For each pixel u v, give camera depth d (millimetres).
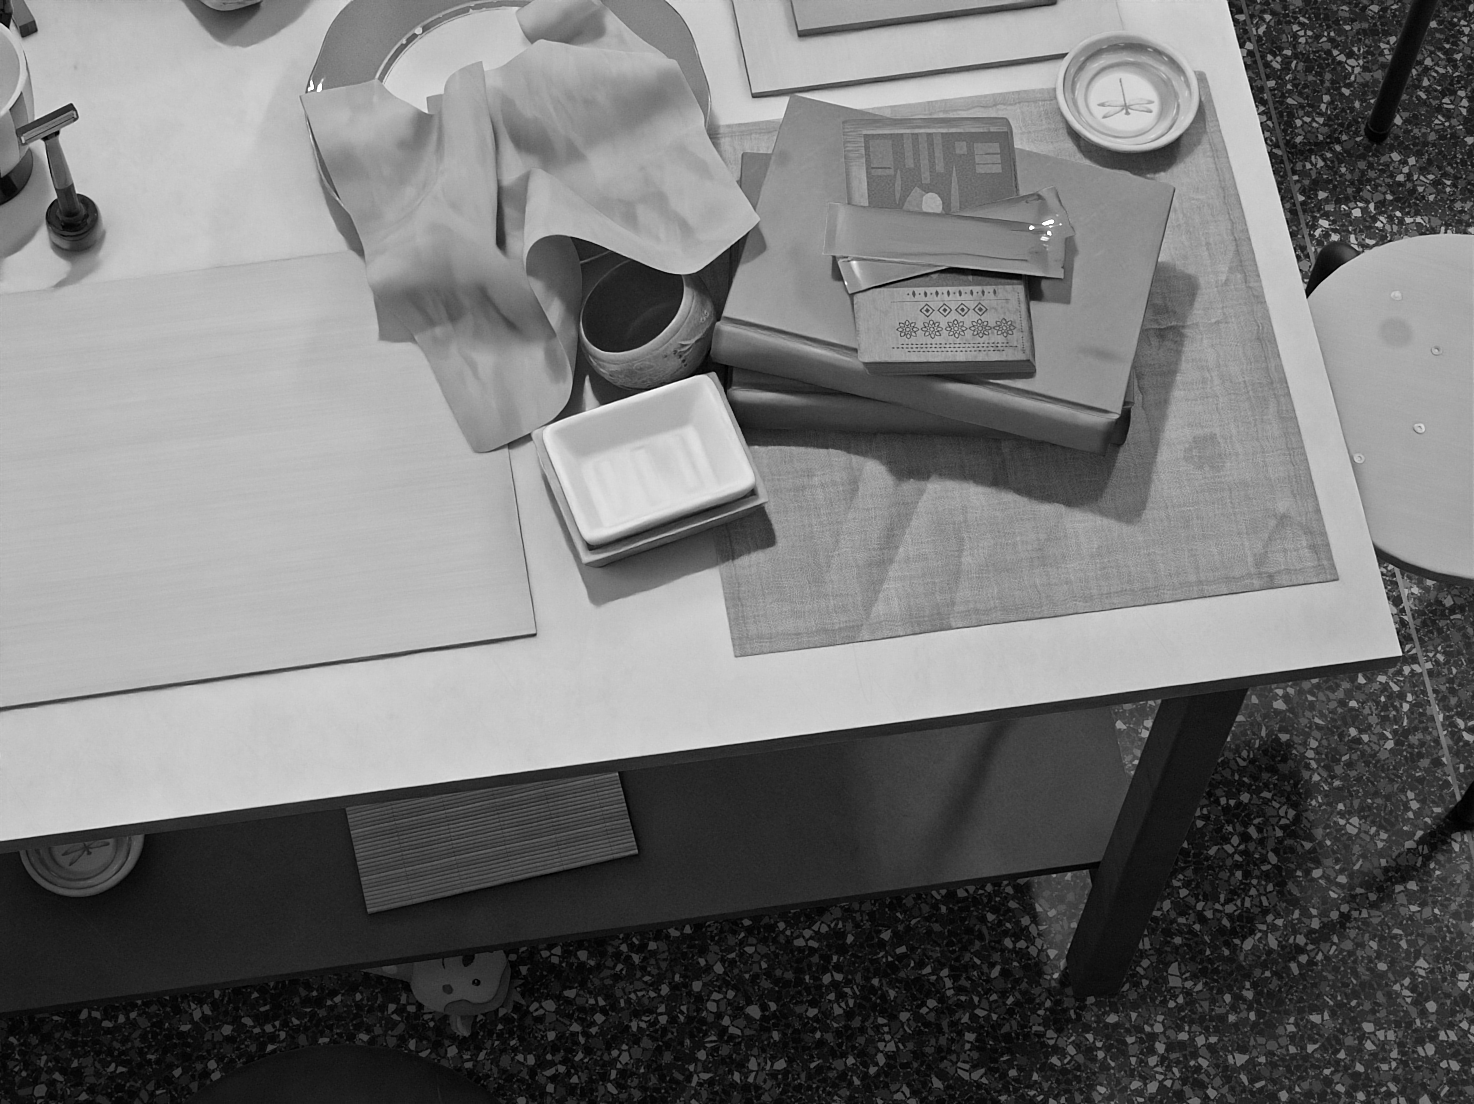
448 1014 2708
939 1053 2726
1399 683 2889
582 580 2043
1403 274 2536
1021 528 2067
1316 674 2045
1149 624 2042
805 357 2030
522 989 2739
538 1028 2724
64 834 1961
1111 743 2619
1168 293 2147
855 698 2013
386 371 2099
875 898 2570
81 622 2014
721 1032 2728
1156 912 2787
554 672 2014
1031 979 2757
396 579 2034
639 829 2574
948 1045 2729
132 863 2523
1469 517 2444
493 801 2575
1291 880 2804
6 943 2516
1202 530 2071
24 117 2077
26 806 1964
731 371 2086
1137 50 2213
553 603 2035
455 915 2537
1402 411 2482
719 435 2041
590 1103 2698
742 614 2035
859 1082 2713
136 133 2176
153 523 2046
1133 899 2538
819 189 2079
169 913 2531
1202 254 2161
